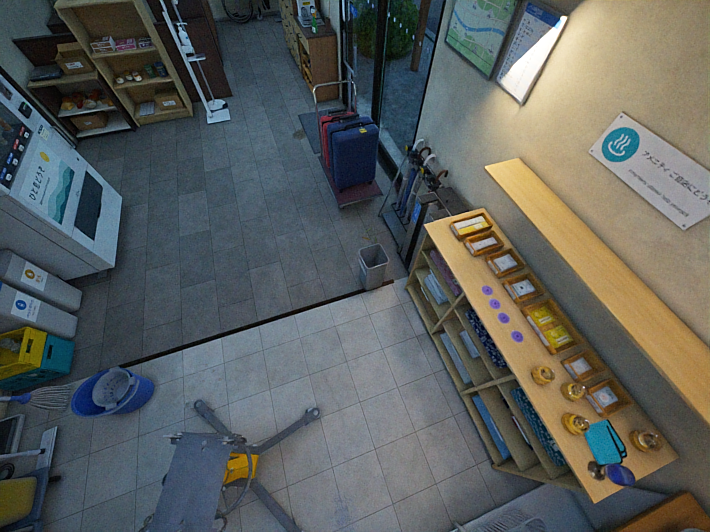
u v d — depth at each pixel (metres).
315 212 2.915
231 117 3.791
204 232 2.768
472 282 1.484
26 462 1.793
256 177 3.183
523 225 1.503
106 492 1.718
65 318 2.177
